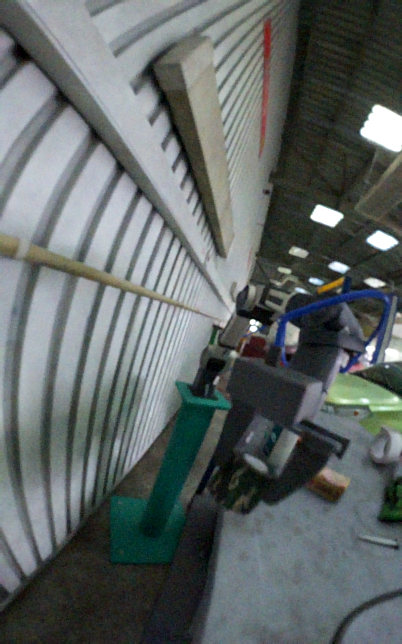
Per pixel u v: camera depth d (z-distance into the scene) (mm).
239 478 165
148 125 300
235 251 2576
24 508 298
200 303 1596
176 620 232
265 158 2572
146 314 776
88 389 523
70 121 198
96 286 466
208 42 227
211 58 277
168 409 1723
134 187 429
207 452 1599
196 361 2412
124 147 292
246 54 537
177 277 966
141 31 160
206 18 215
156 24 161
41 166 202
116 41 148
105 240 417
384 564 111
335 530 207
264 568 144
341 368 225
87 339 481
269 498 159
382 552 136
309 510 260
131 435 995
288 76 2139
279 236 11716
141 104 299
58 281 331
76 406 489
